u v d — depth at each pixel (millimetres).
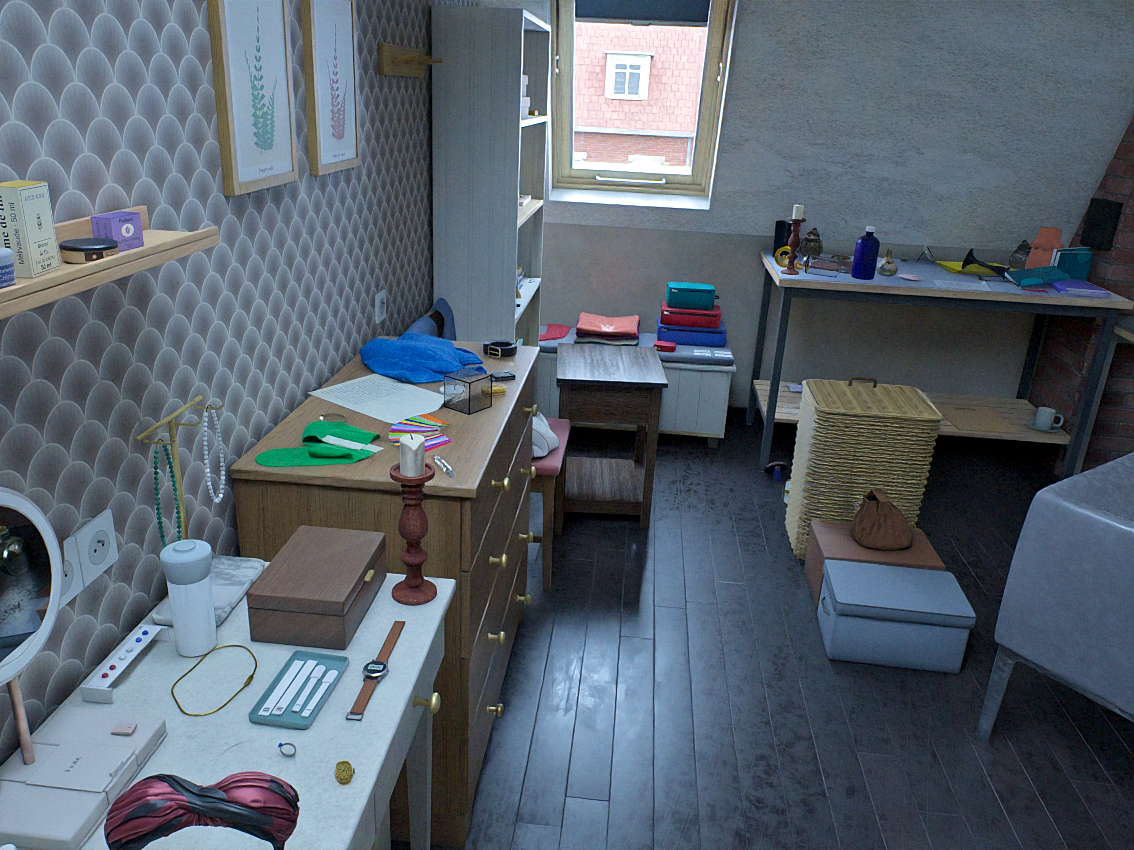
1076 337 3966
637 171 4228
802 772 2189
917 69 3599
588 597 2900
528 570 3044
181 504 1387
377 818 1177
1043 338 4277
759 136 3879
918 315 4297
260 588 1313
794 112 3784
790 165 3961
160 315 1388
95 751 1058
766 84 3711
